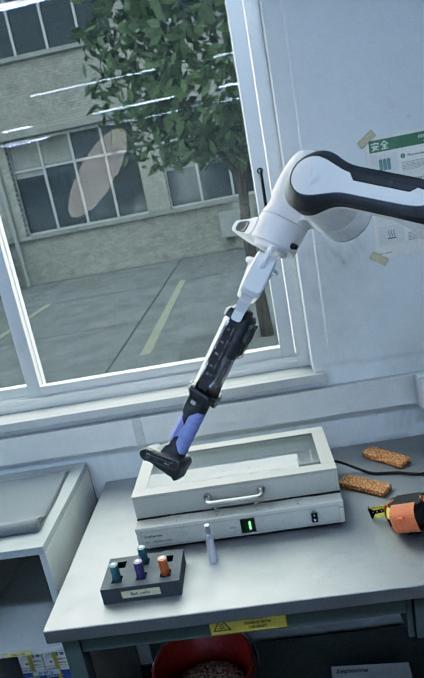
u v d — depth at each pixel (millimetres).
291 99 1379
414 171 1410
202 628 1124
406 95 1366
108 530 1415
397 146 1396
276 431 1616
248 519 1262
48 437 1625
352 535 1220
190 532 1278
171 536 1283
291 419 1577
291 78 1338
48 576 1297
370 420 1595
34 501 1466
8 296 1619
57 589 1312
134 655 1798
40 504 1441
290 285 1567
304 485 1276
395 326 1519
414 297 1496
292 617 1108
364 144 1396
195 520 1272
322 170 866
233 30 1410
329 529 1254
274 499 1289
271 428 1614
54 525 1354
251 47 1411
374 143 1397
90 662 1183
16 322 1639
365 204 837
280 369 1634
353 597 1060
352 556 1156
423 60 1344
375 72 1355
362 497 1348
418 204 805
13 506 1462
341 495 1372
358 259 1476
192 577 1185
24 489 1543
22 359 1669
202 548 1274
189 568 1215
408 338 1527
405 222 827
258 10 1388
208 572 1191
